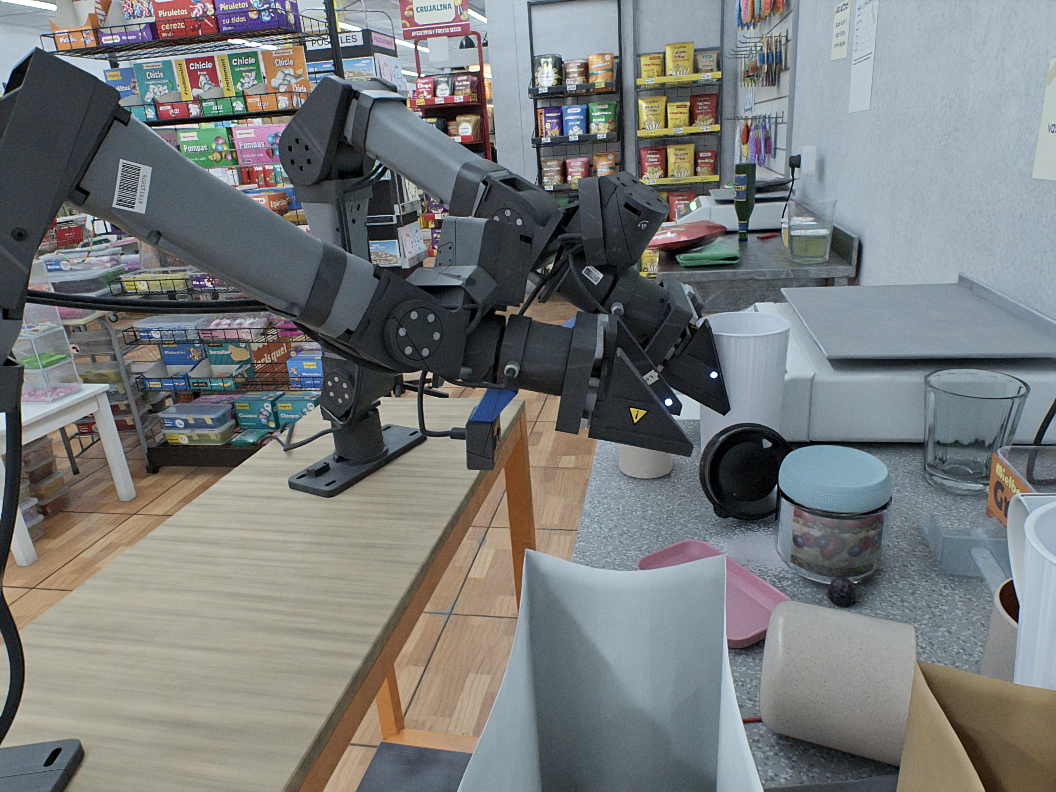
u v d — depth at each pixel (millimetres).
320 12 3473
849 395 781
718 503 669
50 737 503
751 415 680
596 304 611
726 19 4812
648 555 608
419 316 484
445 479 843
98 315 2676
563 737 286
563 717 282
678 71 4720
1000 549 591
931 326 846
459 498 796
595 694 269
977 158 1067
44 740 501
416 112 8681
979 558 550
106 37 2339
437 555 716
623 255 625
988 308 902
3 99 312
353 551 707
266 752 477
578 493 2512
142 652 584
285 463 918
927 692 252
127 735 500
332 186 736
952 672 260
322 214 763
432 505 785
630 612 251
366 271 460
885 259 1522
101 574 699
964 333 811
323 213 762
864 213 1685
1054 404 668
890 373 772
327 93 690
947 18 1181
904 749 277
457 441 946
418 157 685
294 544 727
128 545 2386
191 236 390
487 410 575
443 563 738
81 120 331
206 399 3086
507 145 5362
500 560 2149
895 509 681
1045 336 781
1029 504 396
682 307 634
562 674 274
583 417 531
